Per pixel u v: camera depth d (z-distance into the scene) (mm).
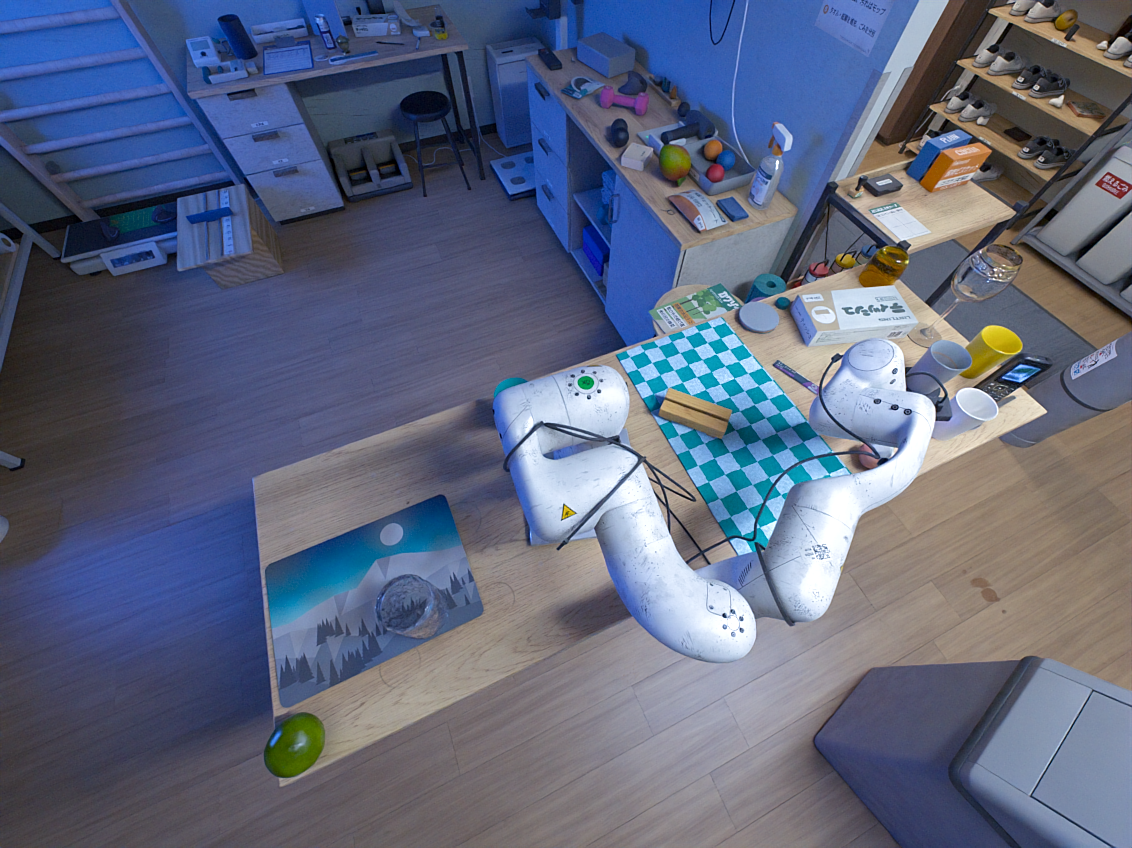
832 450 864
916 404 555
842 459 859
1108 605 1627
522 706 1460
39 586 1635
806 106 1335
